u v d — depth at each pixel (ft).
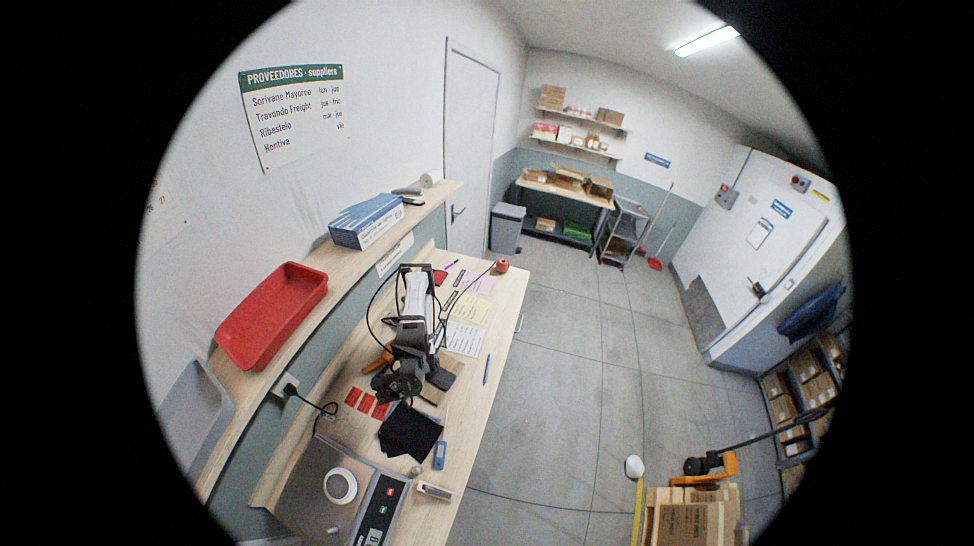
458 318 3.260
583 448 4.527
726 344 5.521
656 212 9.032
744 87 2.344
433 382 2.475
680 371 6.109
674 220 8.914
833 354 2.428
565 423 4.973
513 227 8.420
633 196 8.956
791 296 3.289
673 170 7.407
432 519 1.507
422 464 1.887
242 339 1.025
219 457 0.519
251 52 0.454
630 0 1.564
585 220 10.647
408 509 1.540
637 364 6.273
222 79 0.407
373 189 2.312
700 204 7.832
